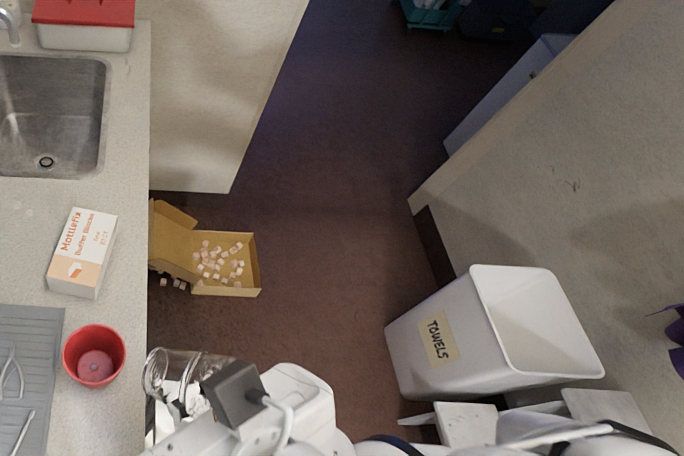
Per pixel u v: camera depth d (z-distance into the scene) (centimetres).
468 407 135.0
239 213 202.7
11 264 81.3
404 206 207.2
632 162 117.7
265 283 184.2
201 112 154.3
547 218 140.2
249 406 30.9
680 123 108.0
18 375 70.5
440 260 185.1
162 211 175.2
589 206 127.9
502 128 158.8
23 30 118.4
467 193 173.1
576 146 132.5
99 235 77.8
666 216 109.7
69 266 74.4
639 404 113.1
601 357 122.5
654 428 109.7
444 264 182.7
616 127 122.0
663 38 112.4
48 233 85.0
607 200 123.2
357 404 159.6
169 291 181.2
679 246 106.9
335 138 229.2
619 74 122.0
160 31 127.8
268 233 197.3
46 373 70.7
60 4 109.2
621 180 120.1
